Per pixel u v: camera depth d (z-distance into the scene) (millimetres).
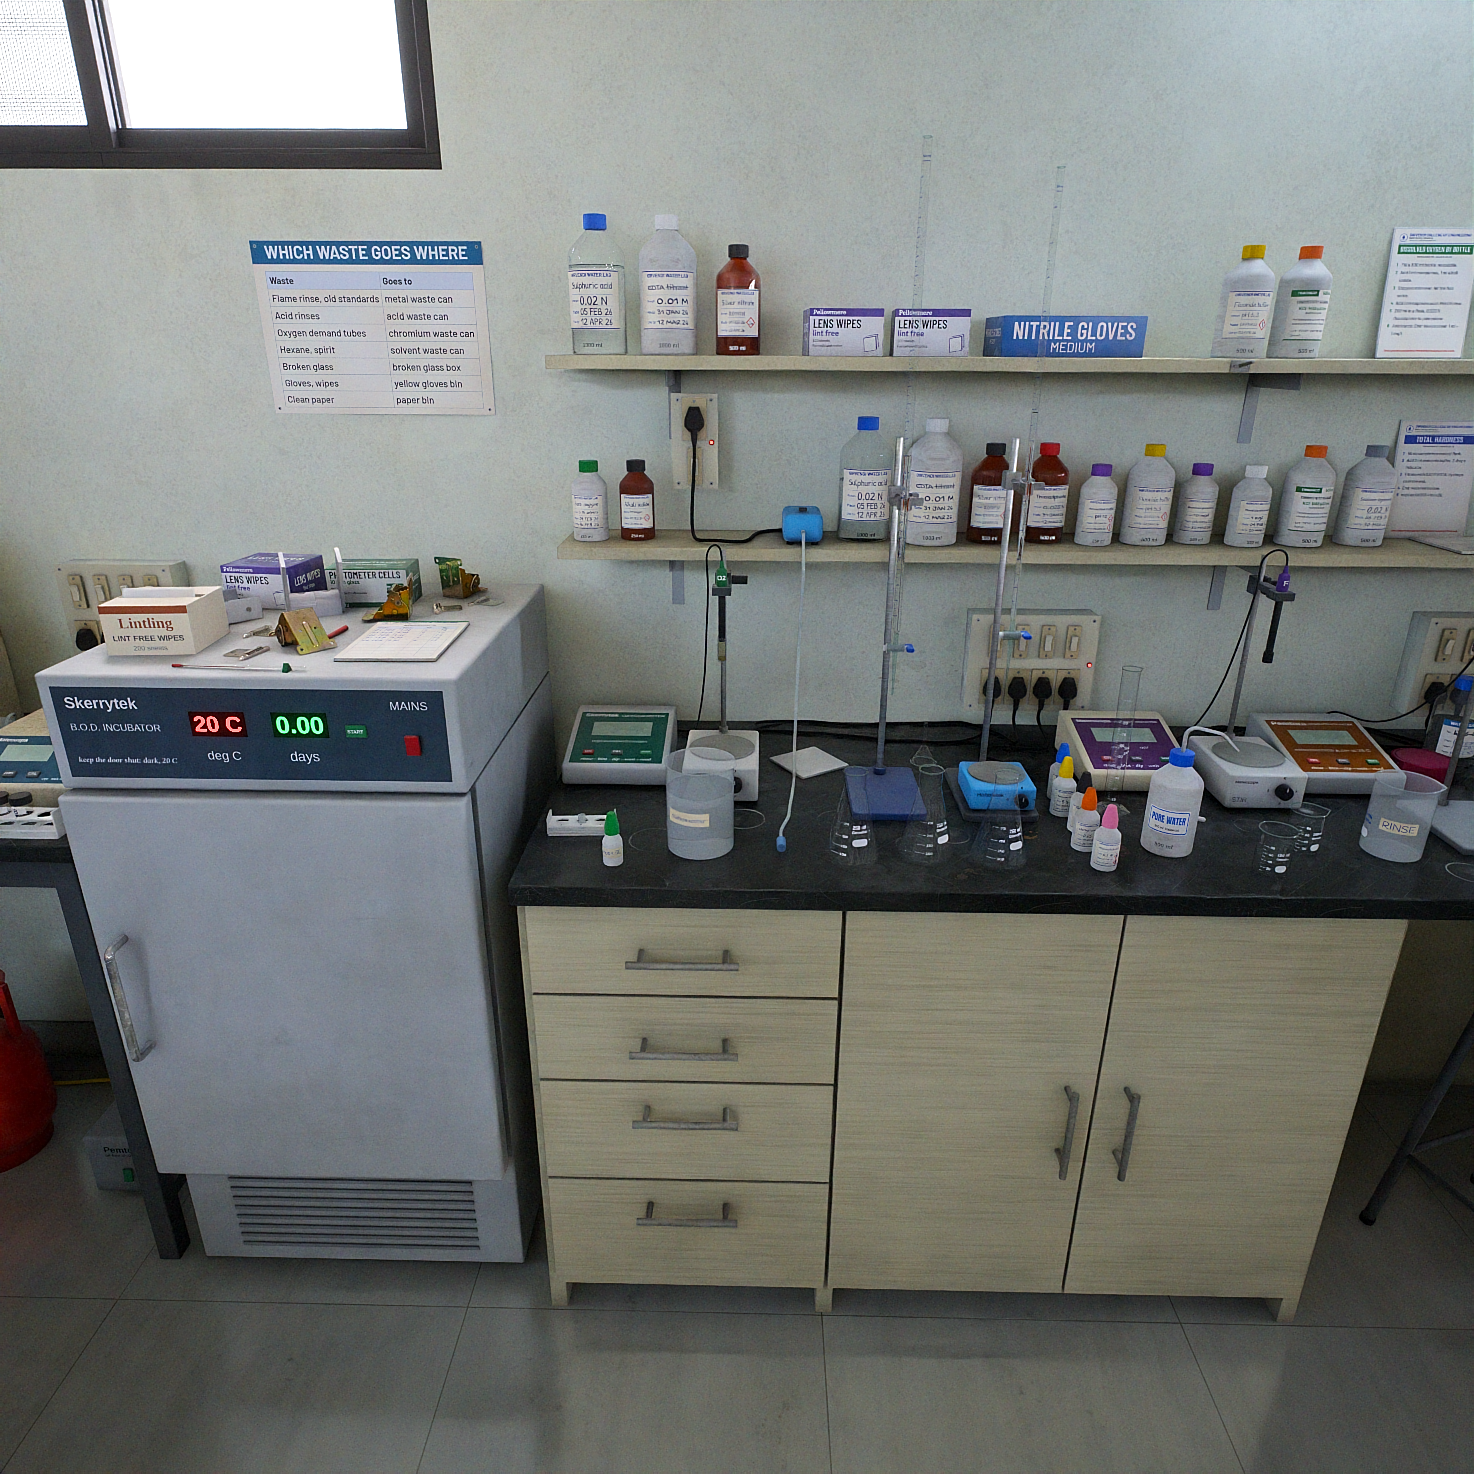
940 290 1782
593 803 1706
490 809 1573
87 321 1831
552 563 1977
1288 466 1880
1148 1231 1685
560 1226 1709
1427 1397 1659
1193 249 1750
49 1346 1731
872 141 1700
